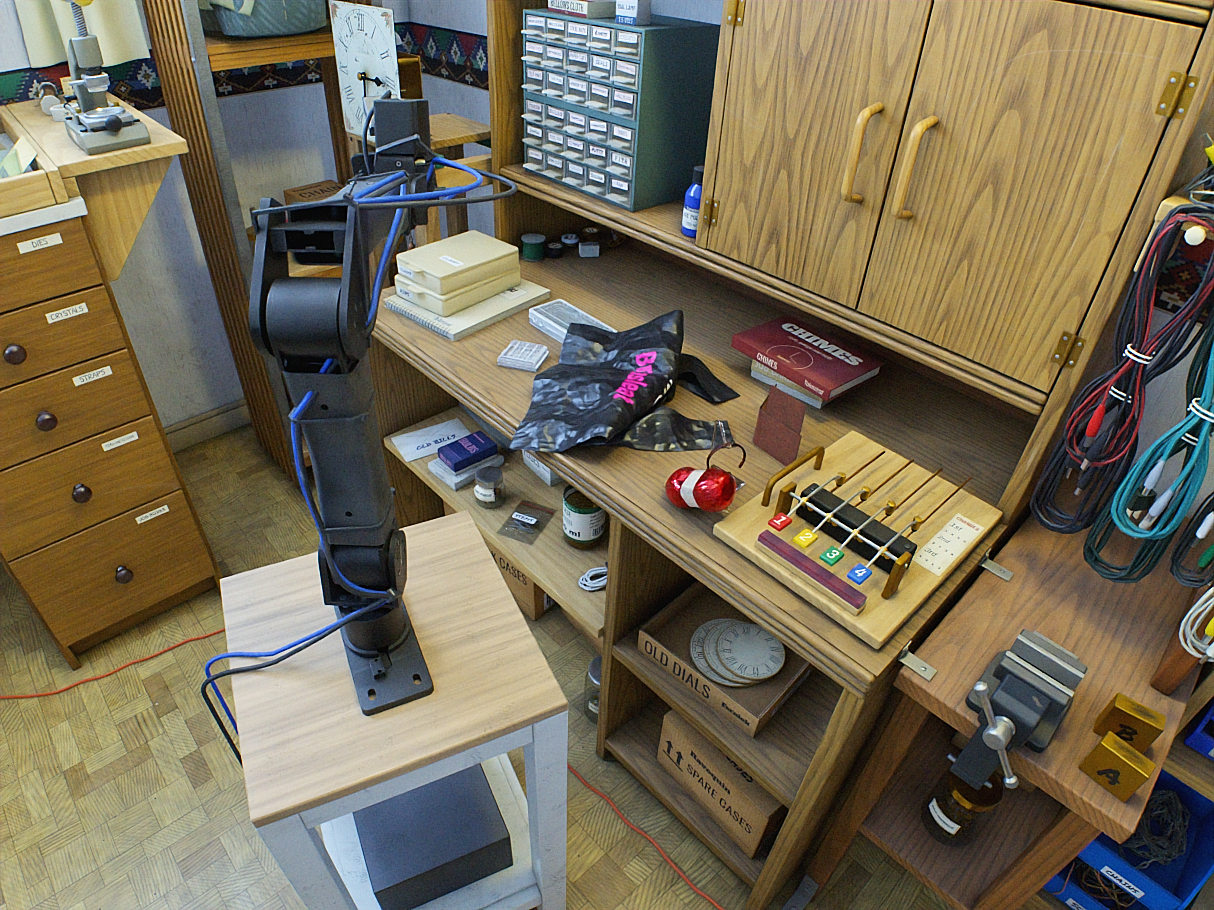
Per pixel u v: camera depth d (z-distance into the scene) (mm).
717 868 1183
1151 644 768
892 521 859
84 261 1081
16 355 1044
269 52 1320
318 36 1368
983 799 883
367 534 679
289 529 1776
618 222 1188
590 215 1228
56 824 1154
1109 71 624
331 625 725
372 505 665
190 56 1257
